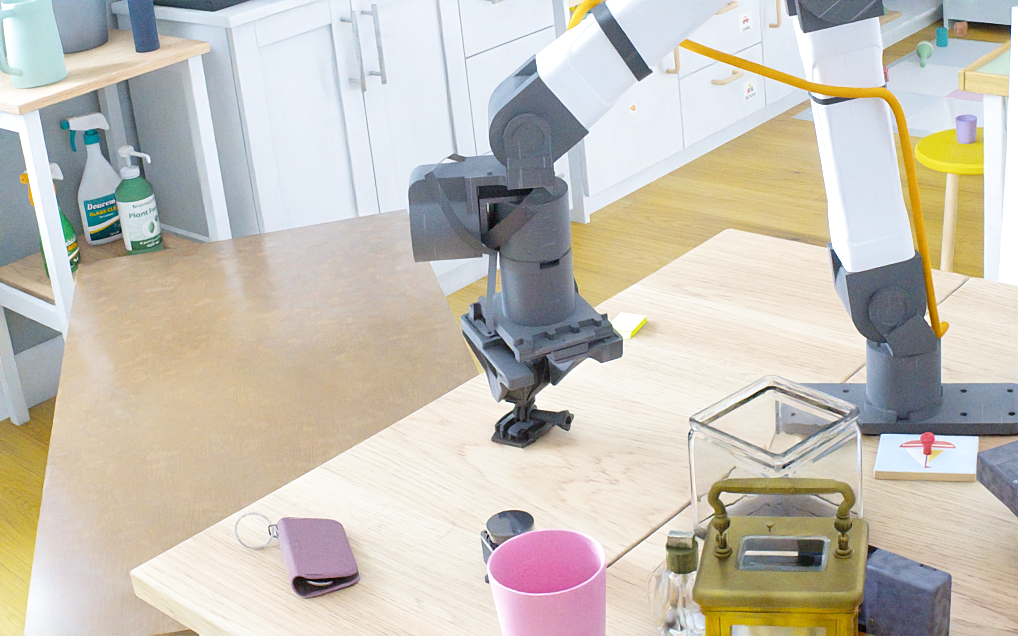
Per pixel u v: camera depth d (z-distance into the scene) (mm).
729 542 838
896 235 1146
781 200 3812
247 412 2052
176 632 1566
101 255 3031
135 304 2465
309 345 2241
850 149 1133
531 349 1158
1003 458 1040
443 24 3326
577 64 1107
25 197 3099
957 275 1475
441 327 2252
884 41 5014
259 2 2985
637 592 1041
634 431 1264
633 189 4001
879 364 1191
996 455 1045
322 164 3133
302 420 2013
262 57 2984
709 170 4087
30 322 3141
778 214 3725
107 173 3077
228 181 3068
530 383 1160
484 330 1210
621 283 3441
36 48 2693
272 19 2981
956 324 1373
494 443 1273
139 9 2841
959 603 971
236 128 2994
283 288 2464
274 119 3026
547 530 952
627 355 1403
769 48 4297
